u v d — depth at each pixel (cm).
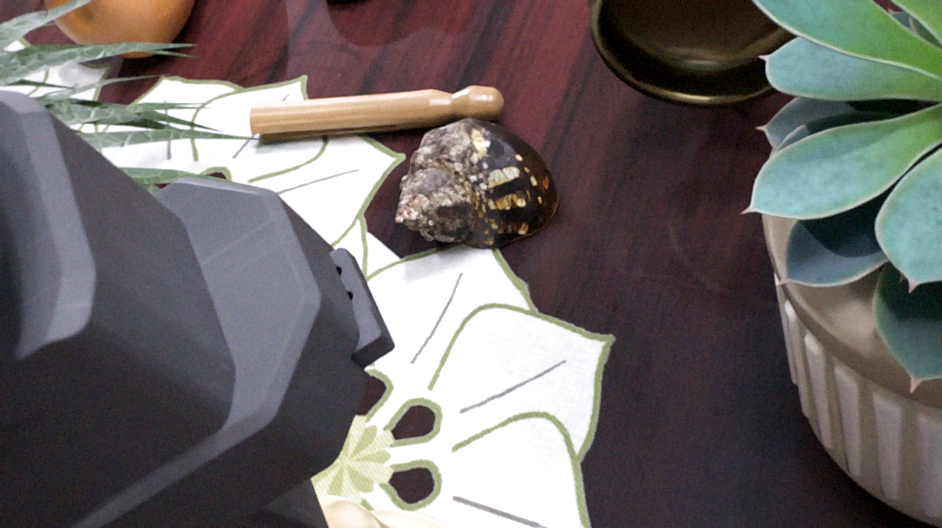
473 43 52.2
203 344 18.9
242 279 20.4
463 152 43.7
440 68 51.8
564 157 46.9
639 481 38.0
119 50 42.8
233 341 19.9
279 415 19.3
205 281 20.6
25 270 16.7
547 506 38.2
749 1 41.4
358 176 49.1
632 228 44.0
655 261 42.9
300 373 19.6
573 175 46.3
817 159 28.0
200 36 57.6
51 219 17.0
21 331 16.3
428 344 43.2
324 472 41.1
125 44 43.0
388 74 52.5
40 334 16.1
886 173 27.1
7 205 17.4
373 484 40.4
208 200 21.4
